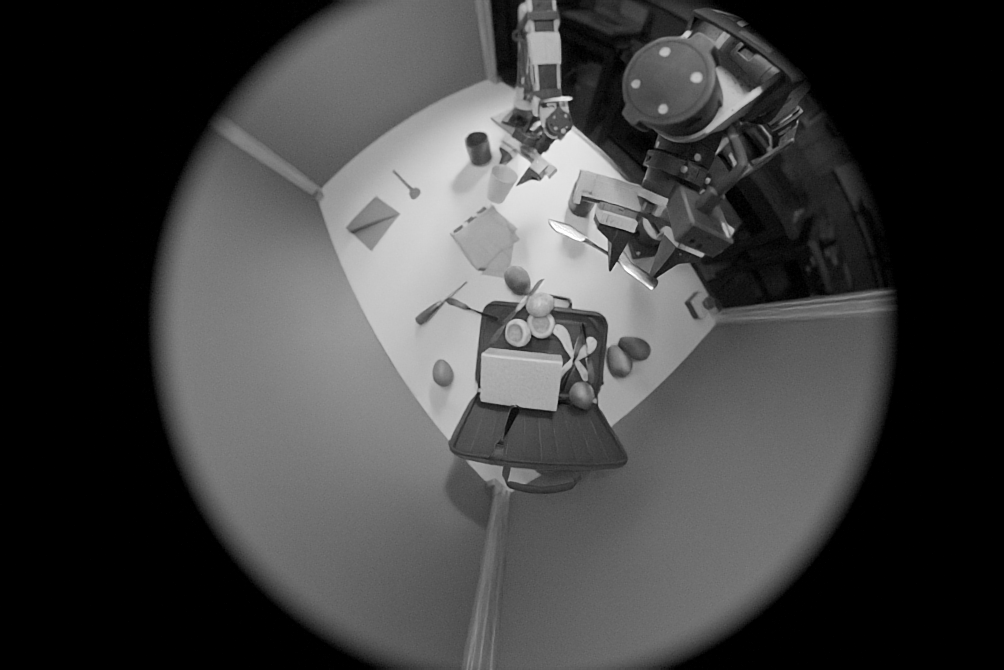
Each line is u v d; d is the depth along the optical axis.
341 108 0.397
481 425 0.431
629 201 0.172
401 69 0.404
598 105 1.164
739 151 0.068
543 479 0.539
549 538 0.326
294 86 0.224
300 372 0.271
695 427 0.347
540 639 0.126
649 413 0.502
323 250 0.519
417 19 0.259
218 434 0.094
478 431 0.409
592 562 0.228
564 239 0.591
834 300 0.189
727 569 0.100
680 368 0.560
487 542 0.353
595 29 0.622
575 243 0.591
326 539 0.137
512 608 0.194
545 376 0.465
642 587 0.147
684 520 0.203
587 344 0.566
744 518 0.138
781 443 0.172
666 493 0.269
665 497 0.264
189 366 0.086
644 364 0.579
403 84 0.463
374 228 0.592
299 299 0.346
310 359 0.308
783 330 0.312
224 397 0.122
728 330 0.502
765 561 0.075
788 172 0.621
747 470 0.190
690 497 0.230
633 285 0.587
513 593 0.225
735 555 0.108
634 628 0.098
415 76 0.458
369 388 0.426
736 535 0.128
